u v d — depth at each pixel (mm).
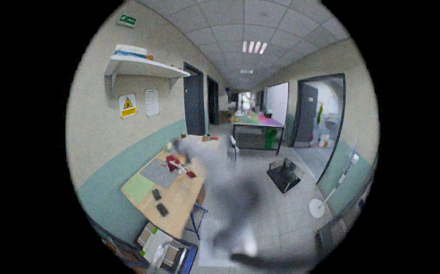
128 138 565
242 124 2024
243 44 1540
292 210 779
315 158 1723
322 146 2146
